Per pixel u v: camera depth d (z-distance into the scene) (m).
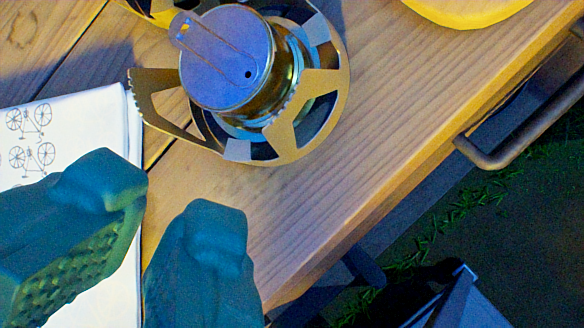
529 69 0.377
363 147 0.281
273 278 0.295
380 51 0.282
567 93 0.353
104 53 0.368
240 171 0.311
